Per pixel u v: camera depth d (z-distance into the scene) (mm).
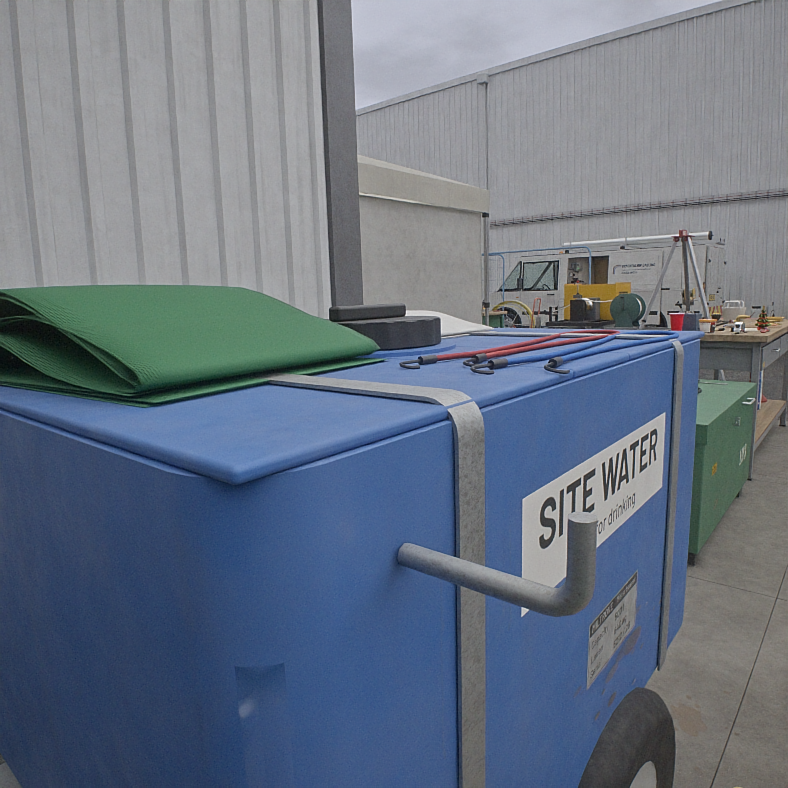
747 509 2993
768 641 1866
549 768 703
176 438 393
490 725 571
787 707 1560
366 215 5163
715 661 1782
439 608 482
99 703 520
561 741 725
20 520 593
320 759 390
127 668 459
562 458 648
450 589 492
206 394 568
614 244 12454
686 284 7056
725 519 2879
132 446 397
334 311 919
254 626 361
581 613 736
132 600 429
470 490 492
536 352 855
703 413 2447
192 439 388
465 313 6489
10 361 862
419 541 452
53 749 662
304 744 383
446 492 475
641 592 940
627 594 880
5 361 858
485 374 646
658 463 948
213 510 350
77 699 563
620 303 8511
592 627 772
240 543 352
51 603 567
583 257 13723
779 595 2143
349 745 407
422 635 466
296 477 355
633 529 875
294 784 384
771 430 4585
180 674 395
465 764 527
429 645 475
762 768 1360
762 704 1579
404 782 464
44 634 602
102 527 445
